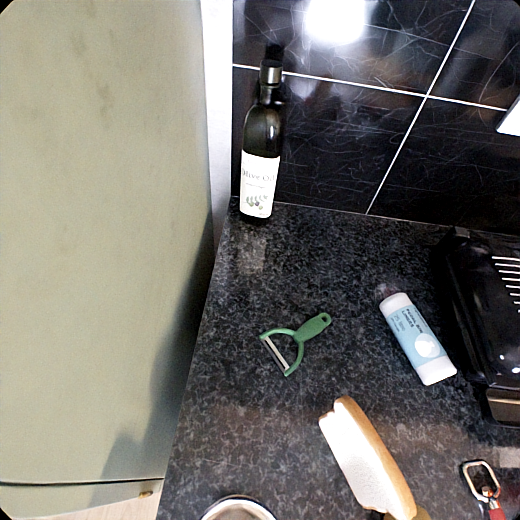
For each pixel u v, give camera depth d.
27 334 0.140
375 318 0.460
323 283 0.492
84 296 0.185
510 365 0.336
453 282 0.458
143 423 0.336
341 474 0.327
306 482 0.319
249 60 0.401
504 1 0.320
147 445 0.362
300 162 0.524
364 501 0.295
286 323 0.438
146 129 0.246
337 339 0.431
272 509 0.302
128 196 0.230
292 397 0.374
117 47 0.186
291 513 0.301
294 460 0.331
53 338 0.160
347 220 0.597
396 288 0.502
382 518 0.306
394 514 0.244
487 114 0.430
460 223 0.608
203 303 0.669
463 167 0.503
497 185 0.526
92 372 0.207
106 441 0.243
